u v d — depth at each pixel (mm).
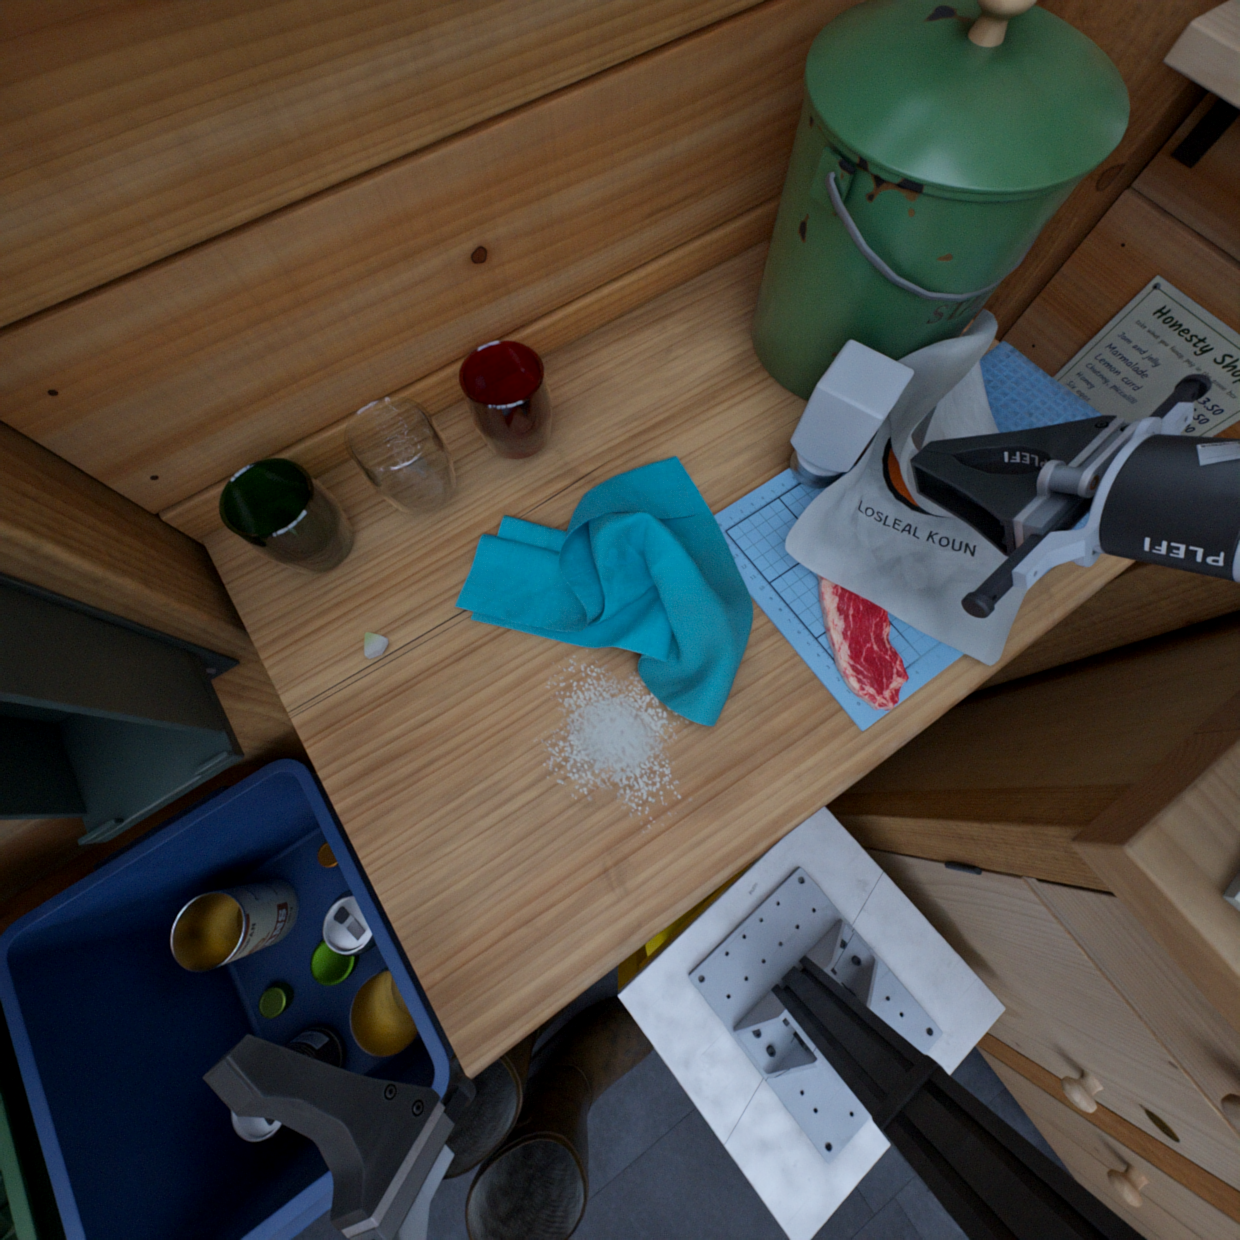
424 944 325
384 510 419
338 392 385
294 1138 604
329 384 376
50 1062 469
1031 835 488
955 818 595
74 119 217
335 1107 214
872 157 283
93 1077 490
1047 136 275
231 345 320
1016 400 431
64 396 292
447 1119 237
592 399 451
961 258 316
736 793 352
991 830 539
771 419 444
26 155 218
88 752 351
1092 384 607
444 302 376
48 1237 437
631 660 380
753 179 447
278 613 392
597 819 347
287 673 378
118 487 349
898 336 371
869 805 836
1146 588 632
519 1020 312
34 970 499
